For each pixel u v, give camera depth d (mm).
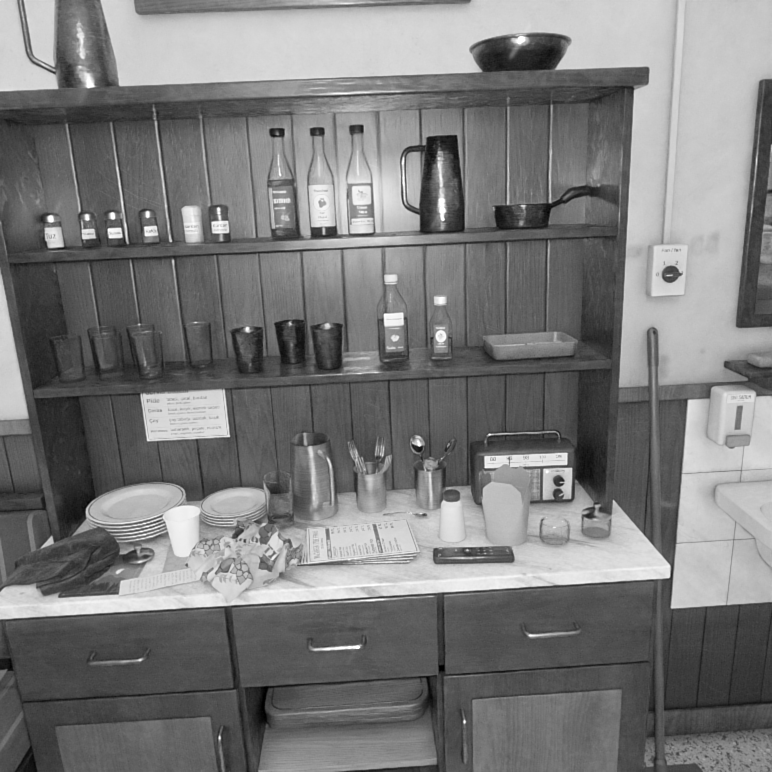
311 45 1504
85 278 1595
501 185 1580
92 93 1270
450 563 1398
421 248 1611
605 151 1455
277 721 1595
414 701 1598
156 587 1357
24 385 1439
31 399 1448
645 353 1731
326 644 1372
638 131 1584
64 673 1363
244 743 1443
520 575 1351
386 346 1524
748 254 1651
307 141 1535
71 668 1361
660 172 1612
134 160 1529
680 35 1519
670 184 1606
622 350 1726
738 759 1951
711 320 1716
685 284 1688
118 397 1676
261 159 1541
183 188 1550
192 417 1695
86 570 1387
